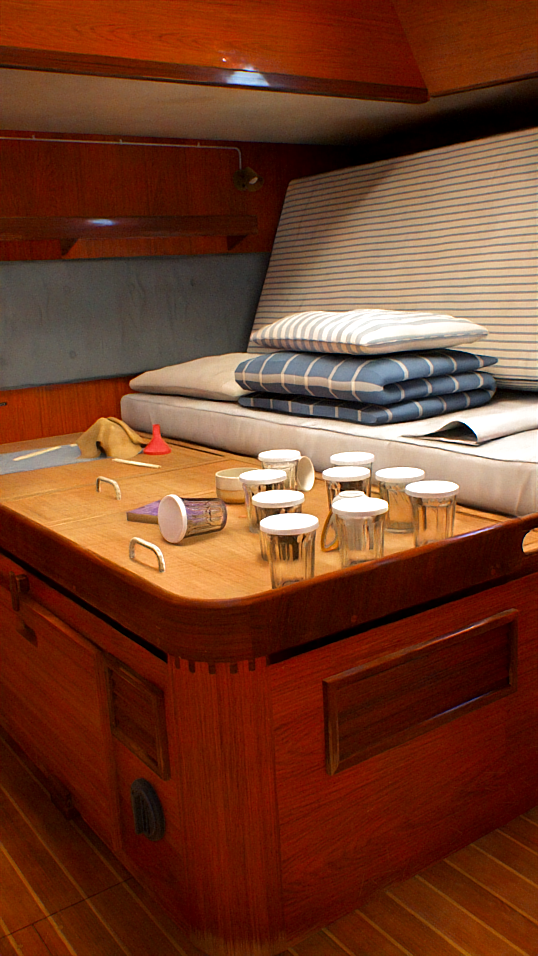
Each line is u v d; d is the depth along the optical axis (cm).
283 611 114.0
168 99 238.9
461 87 248.7
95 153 285.7
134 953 124.6
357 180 288.2
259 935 121.4
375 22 240.5
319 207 301.9
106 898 136.2
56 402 291.0
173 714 117.8
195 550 156.4
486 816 145.6
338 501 141.3
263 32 221.2
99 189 288.3
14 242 275.2
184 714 116.0
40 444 277.1
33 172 275.2
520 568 140.7
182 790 119.8
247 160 318.3
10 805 162.6
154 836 127.5
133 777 133.6
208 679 113.0
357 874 129.8
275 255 319.1
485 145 245.5
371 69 242.1
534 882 134.3
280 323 232.9
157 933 128.2
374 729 126.3
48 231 265.6
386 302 265.2
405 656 126.7
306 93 232.8
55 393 290.4
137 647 123.8
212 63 214.5
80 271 284.7
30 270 275.5
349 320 212.3
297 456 181.0
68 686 144.8
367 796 128.4
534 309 220.0
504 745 145.4
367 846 130.1
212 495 196.6
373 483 196.6
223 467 226.4
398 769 131.4
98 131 280.5
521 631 143.3
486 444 174.5
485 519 164.8
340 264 287.2
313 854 123.9
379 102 259.9
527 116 297.1
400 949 122.5
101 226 274.9
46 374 283.7
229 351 321.6
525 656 145.0
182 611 112.2
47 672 152.8
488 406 222.1
